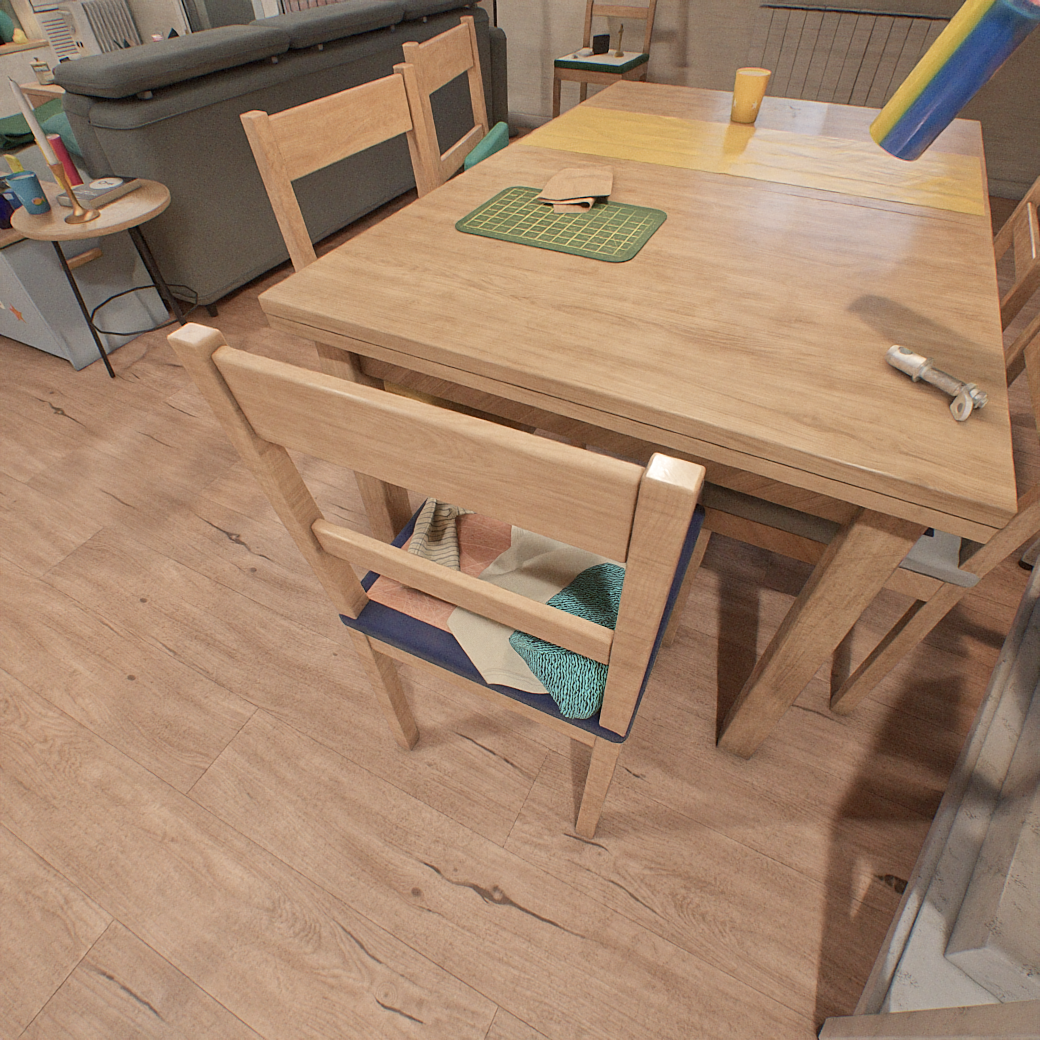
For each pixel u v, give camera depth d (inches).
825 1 112.25
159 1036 33.11
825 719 45.49
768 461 23.49
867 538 25.44
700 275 32.11
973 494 20.68
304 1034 33.19
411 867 38.94
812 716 45.67
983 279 31.71
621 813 41.10
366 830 40.49
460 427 14.81
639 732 44.98
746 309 29.57
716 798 41.69
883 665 39.85
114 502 62.08
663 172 43.37
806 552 36.20
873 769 42.89
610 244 34.64
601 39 124.56
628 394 24.80
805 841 39.73
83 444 68.57
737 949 35.74
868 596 27.59
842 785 42.16
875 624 51.20
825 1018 33.44
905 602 52.71
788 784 42.27
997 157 115.90
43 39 161.33
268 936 36.37
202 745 44.53
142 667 48.99
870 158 45.37
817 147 47.07
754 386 25.12
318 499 62.10
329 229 100.25
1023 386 74.79
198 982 34.80
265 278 96.67
